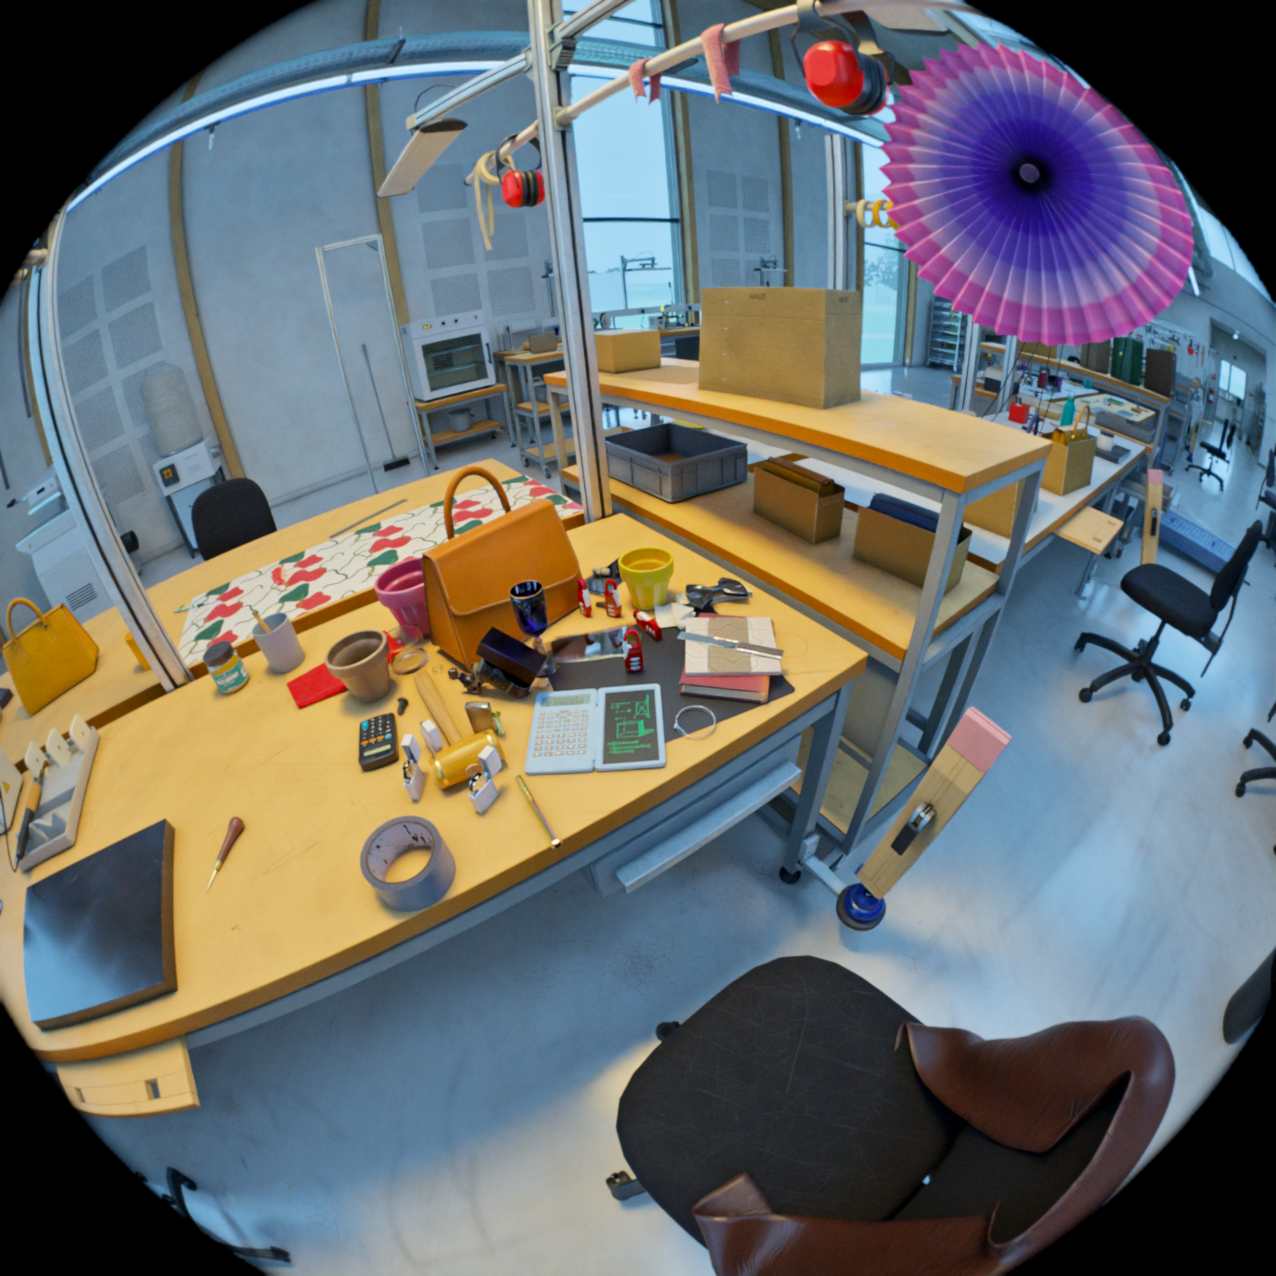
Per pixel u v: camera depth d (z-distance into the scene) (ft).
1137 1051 0.744
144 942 1.483
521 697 2.753
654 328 17.821
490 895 1.995
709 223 17.870
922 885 4.098
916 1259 0.669
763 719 2.528
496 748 2.332
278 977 1.555
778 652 2.722
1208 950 2.647
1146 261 0.834
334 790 2.323
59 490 8.218
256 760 2.498
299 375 13.354
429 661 3.108
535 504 3.097
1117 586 6.845
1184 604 4.404
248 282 10.960
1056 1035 1.164
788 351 3.139
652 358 4.853
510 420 15.731
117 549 2.495
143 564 12.787
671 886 4.411
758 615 3.232
